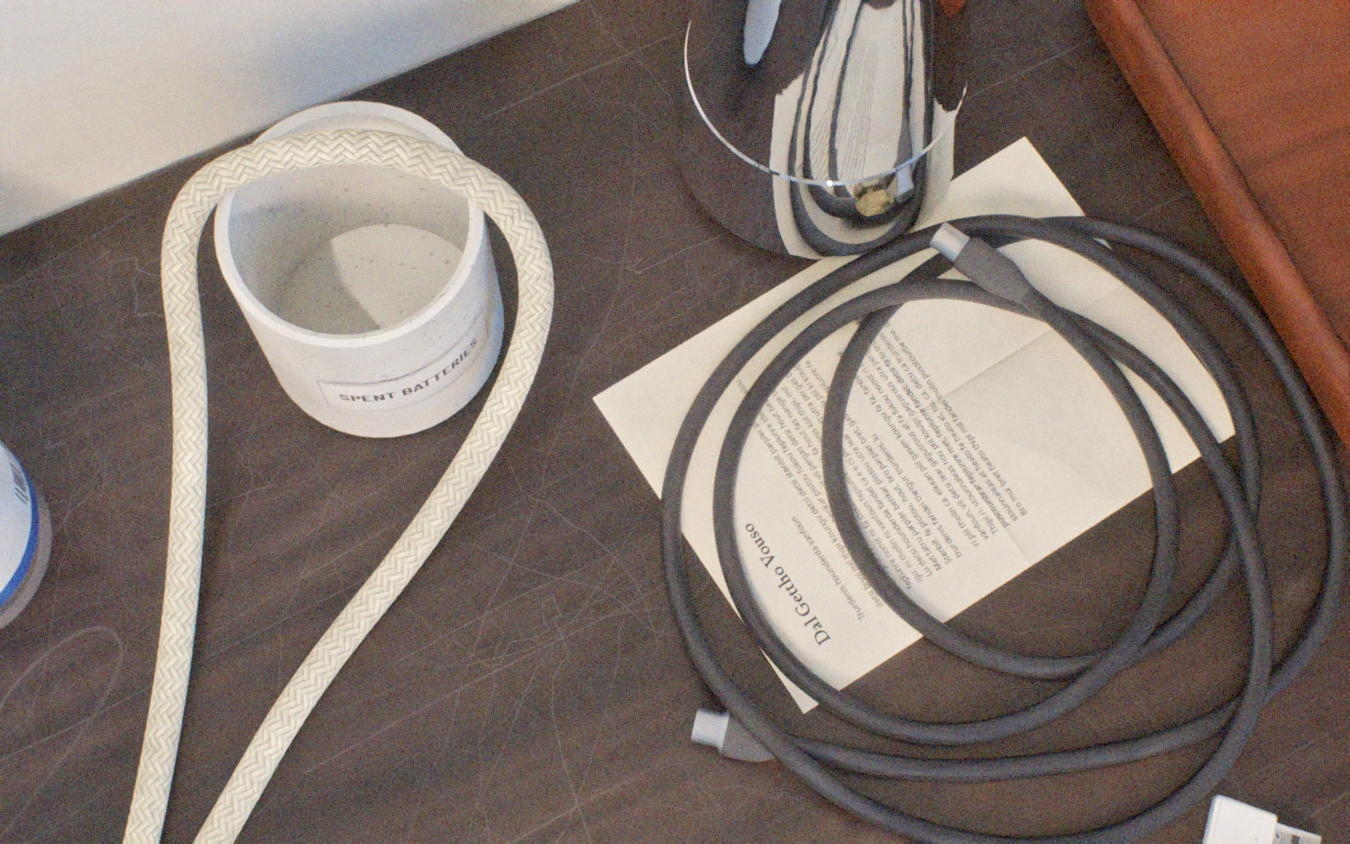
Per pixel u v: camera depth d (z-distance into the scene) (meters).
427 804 0.659
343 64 0.725
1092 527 0.688
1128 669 0.673
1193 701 0.670
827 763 0.654
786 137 0.644
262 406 0.702
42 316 0.713
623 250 0.720
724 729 0.654
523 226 0.626
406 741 0.665
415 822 0.657
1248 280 0.709
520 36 0.747
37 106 0.666
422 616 0.679
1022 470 0.694
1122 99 0.739
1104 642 0.676
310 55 0.711
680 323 0.712
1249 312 0.705
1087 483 0.693
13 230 0.728
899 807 0.659
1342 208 0.717
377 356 0.623
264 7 0.672
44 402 0.702
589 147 0.733
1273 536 0.687
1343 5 0.743
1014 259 0.719
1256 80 0.733
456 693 0.670
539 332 0.652
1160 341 0.709
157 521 0.689
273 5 0.673
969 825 0.657
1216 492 0.692
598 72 0.743
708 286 0.716
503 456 0.696
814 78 0.611
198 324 0.649
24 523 0.653
